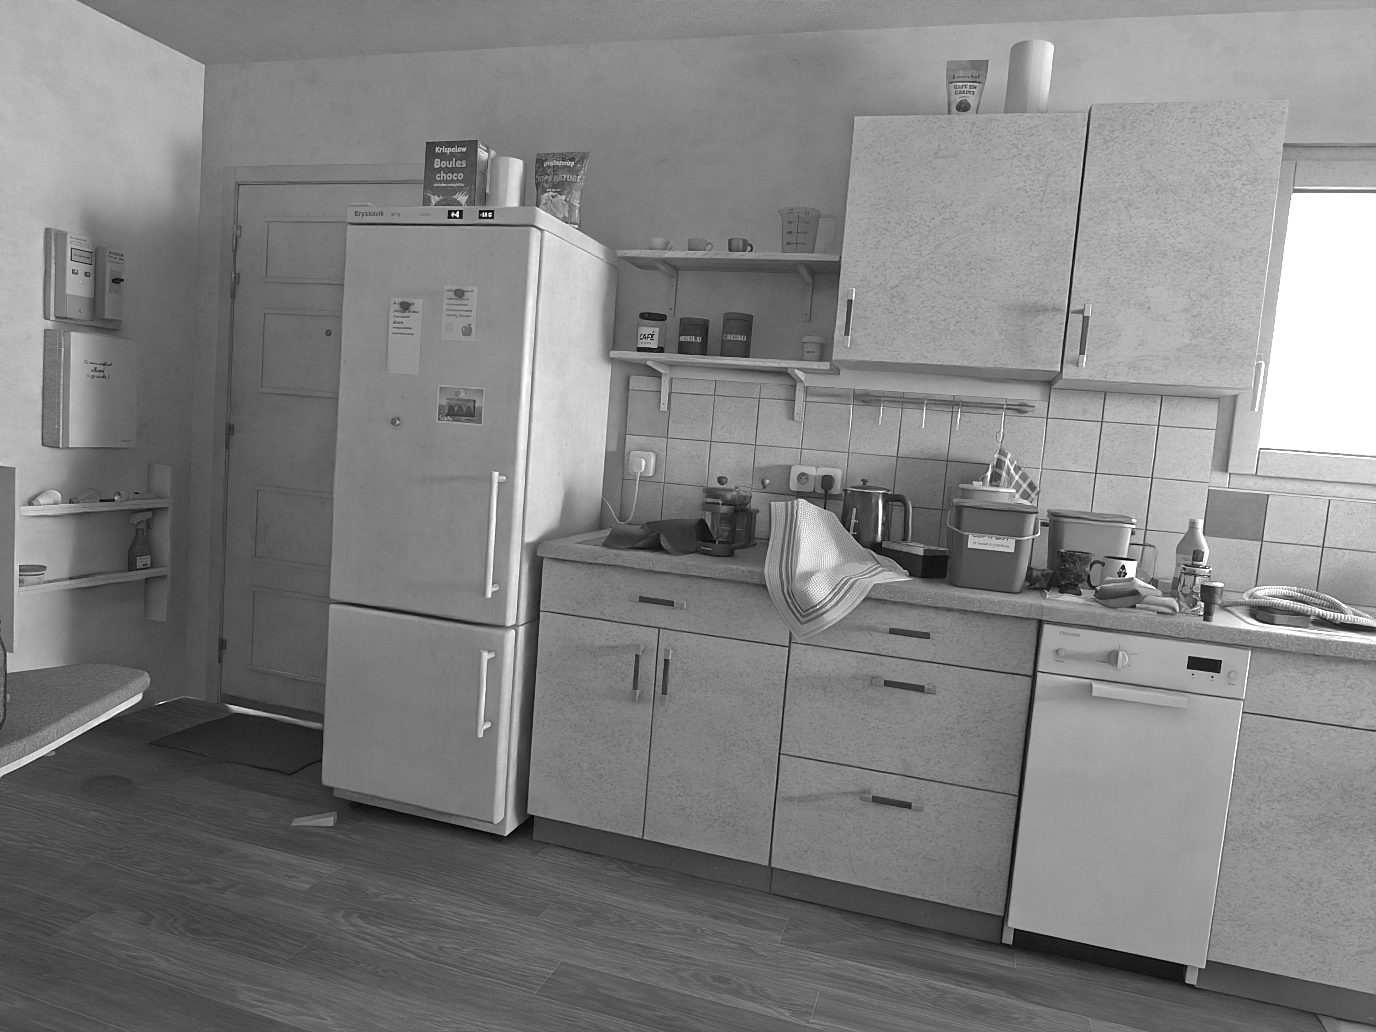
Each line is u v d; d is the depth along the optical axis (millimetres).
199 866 2421
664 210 3035
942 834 2321
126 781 2905
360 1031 1831
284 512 3570
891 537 2875
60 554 3189
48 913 2144
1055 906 2223
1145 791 2147
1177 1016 2096
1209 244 2279
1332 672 2041
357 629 2698
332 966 2037
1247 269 2258
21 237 2944
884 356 2532
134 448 3430
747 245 2845
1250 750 2100
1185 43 2555
